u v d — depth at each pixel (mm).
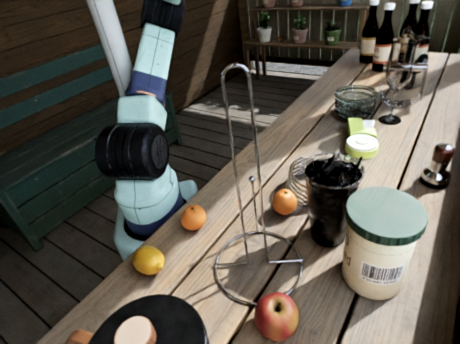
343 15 3005
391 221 406
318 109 994
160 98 696
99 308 521
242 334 457
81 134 2003
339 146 814
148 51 720
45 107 2082
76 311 521
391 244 393
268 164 788
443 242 540
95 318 507
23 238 1957
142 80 692
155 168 653
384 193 449
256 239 598
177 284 543
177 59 2994
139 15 2540
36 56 2002
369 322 448
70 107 2265
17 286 1663
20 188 1690
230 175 771
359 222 411
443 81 1046
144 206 683
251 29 3628
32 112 2025
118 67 735
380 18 2847
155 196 680
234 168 428
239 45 3756
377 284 449
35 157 1832
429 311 450
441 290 473
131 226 729
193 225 610
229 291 516
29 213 1762
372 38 1202
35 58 2001
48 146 1925
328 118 940
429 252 528
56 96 2122
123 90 768
